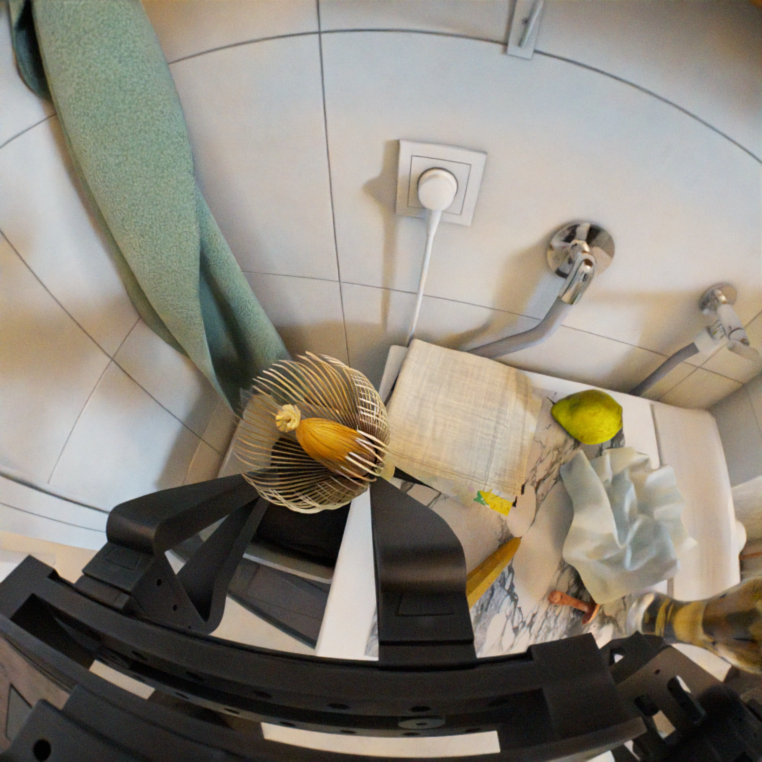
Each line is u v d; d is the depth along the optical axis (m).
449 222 0.304
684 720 0.054
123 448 0.391
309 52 0.179
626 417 0.382
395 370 0.410
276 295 0.469
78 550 0.488
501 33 0.144
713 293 0.261
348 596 0.274
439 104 0.208
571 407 0.338
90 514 0.321
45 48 0.068
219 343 0.498
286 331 0.547
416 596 0.060
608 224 0.258
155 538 0.063
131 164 0.166
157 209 0.206
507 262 0.337
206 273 0.351
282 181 0.300
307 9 0.145
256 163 0.283
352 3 0.140
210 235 0.299
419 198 0.265
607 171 0.214
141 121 0.149
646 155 0.186
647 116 0.157
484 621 0.260
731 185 0.164
